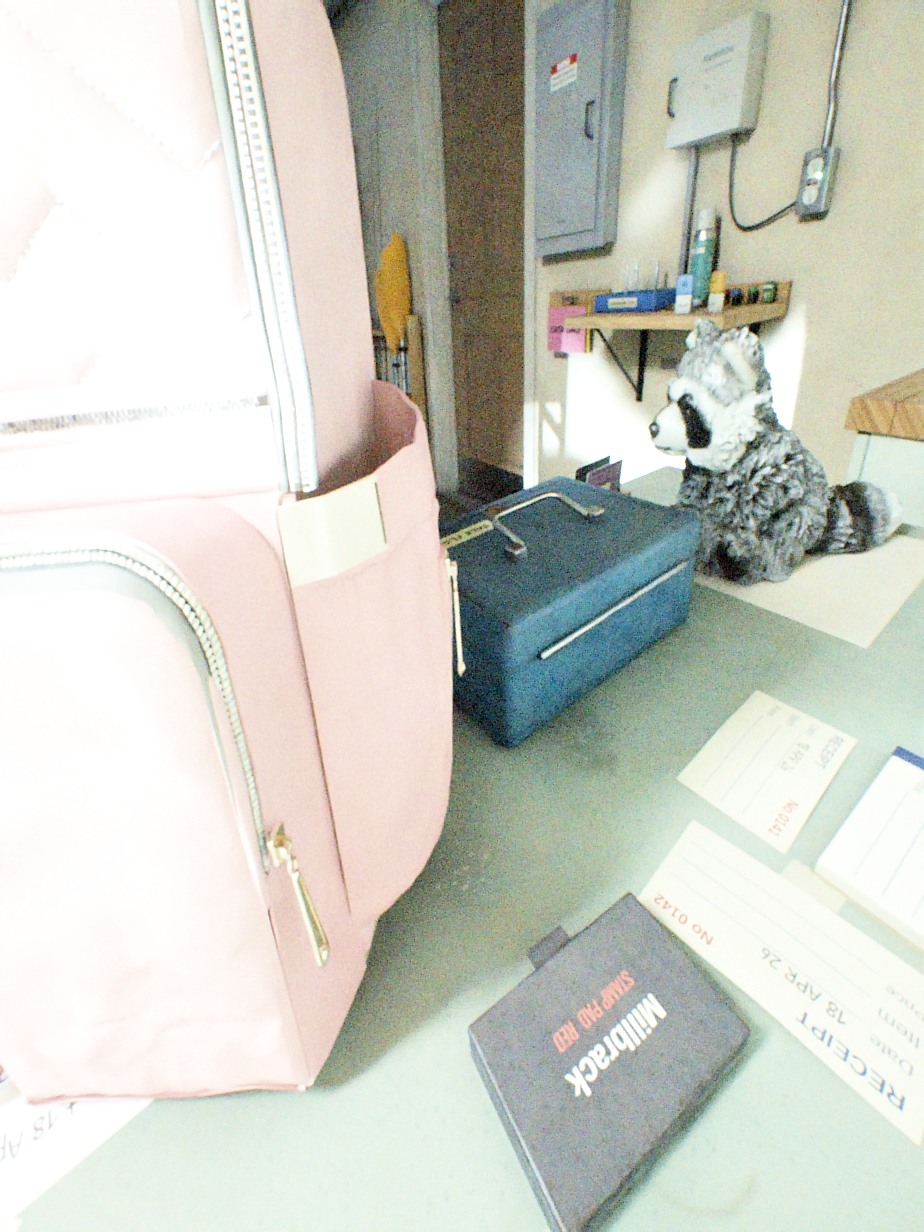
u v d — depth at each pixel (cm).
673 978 24.1
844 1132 20.7
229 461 16.6
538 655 37.1
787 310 149.0
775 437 51.1
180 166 13.7
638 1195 19.8
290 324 15.2
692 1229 19.0
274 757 17.7
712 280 140.4
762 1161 20.2
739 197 153.0
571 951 25.4
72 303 14.8
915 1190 19.2
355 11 300.9
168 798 15.6
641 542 42.9
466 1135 21.6
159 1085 22.2
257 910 17.9
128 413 16.4
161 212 13.9
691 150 157.6
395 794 23.2
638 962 24.7
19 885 17.1
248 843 16.7
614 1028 22.7
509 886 30.3
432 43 262.3
